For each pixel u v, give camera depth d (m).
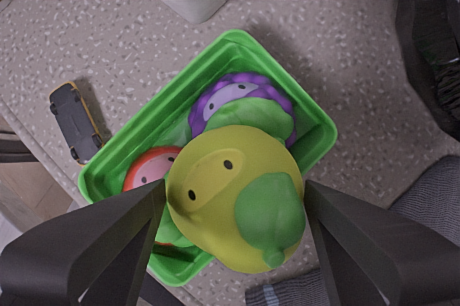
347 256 0.117
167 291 0.893
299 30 0.232
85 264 0.078
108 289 0.108
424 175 0.227
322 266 0.123
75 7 0.233
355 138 0.232
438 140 0.232
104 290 0.107
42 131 0.233
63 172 0.235
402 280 0.069
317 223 0.129
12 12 0.233
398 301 0.069
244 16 0.232
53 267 0.070
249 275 0.233
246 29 0.232
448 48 0.162
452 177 0.222
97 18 0.233
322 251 0.123
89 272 0.080
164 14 0.232
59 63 0.233
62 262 0.072
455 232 0.222
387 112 0.232
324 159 0.233
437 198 0.222
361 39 0.232
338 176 0.233
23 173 1.146
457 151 0.232
